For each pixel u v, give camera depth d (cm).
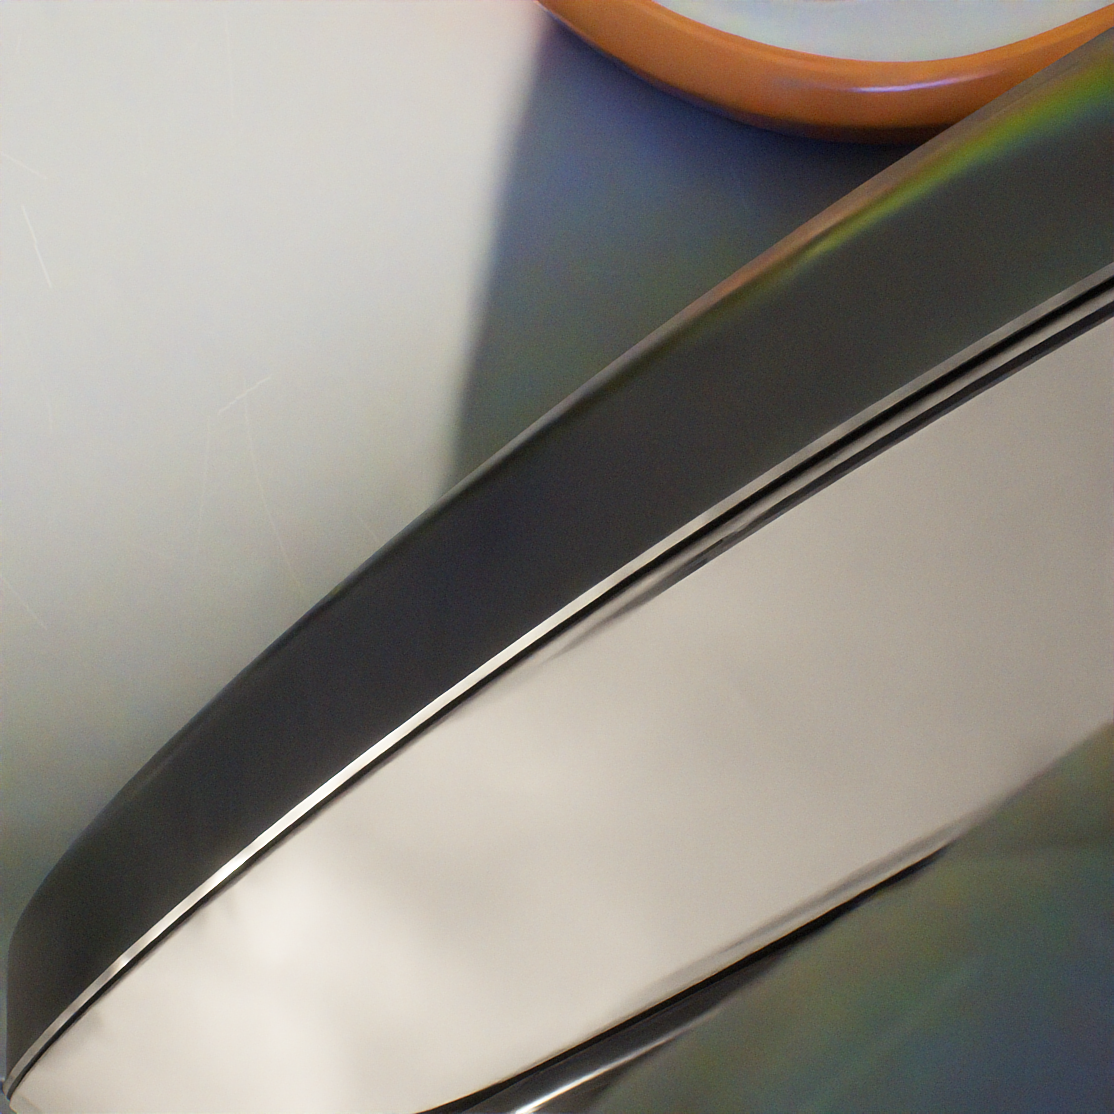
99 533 20.1
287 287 20.0
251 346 20.0
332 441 19.8
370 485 19.7
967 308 12.6
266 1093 14.8
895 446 12.7
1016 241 12.6
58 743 20.0
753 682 13.3
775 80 18.5
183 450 20.0
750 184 19.3
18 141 20.5
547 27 19.7
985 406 12.6
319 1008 14.4
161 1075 15.0
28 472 20.2
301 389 19.9
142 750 19.9
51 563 20.1
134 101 20.3
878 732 13.4
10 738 20.1
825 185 19.2
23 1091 15.8
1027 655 13.2
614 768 13.5
